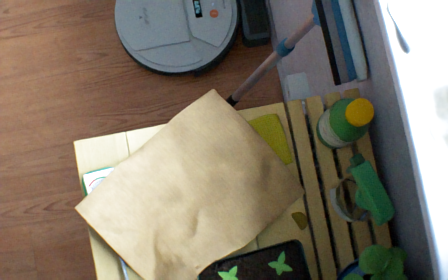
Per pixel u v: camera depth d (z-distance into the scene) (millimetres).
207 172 956
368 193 782
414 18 643
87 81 1807
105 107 1793
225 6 1756
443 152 617
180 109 1793
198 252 903
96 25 1837
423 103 627
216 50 1741
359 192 819
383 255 782
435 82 631
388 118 929
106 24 1837
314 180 962
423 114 625
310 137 1045
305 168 966
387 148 958
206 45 1744
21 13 1844
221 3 1758
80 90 1802
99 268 938
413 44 626
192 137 962
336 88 1212
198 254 901
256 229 933
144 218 931
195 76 1774
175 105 1795
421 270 880
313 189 960
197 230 924
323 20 982
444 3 646
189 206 952
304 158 969
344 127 847
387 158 966
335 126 862
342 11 988
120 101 1796
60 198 1746
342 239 946
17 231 1728
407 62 635
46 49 1824
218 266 899
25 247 1720
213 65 1751
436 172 614
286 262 899
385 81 913
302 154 970
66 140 1776
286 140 963
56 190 1750
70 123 1785
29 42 1827
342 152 970
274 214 946
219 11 1753
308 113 991
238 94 1608
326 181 962
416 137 621
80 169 965
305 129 977
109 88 1803
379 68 930
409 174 875
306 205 970
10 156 1767
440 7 646
